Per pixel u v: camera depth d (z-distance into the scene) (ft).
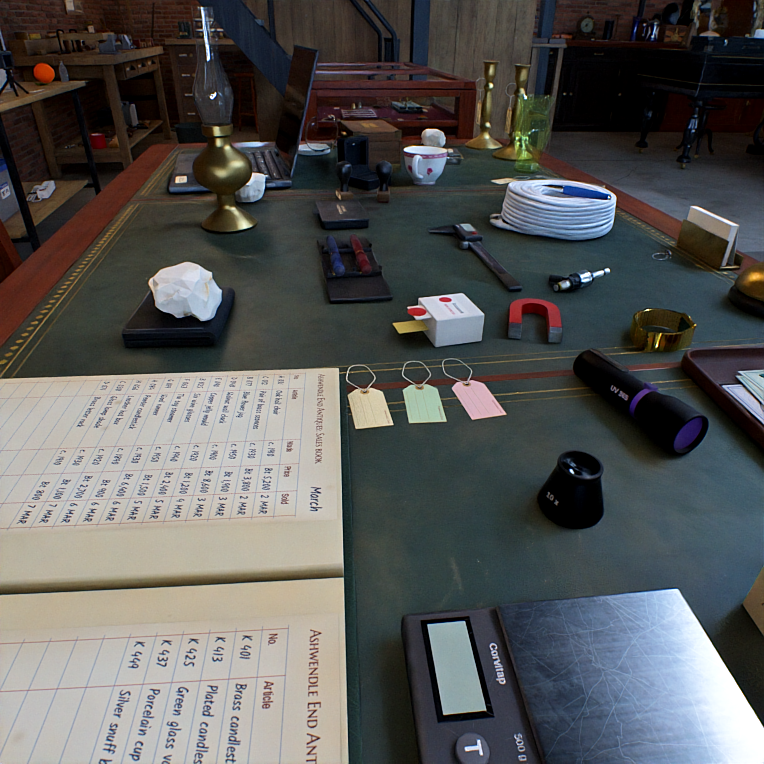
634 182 14.815
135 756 0.736
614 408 1.536
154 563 1.013
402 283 2.254
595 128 22.103
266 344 1.813
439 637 0.889
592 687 0.811
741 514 1.203
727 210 12.679
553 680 0.820
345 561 1.073
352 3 12.827
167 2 19.433
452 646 0.876
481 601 1.014
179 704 0.796
